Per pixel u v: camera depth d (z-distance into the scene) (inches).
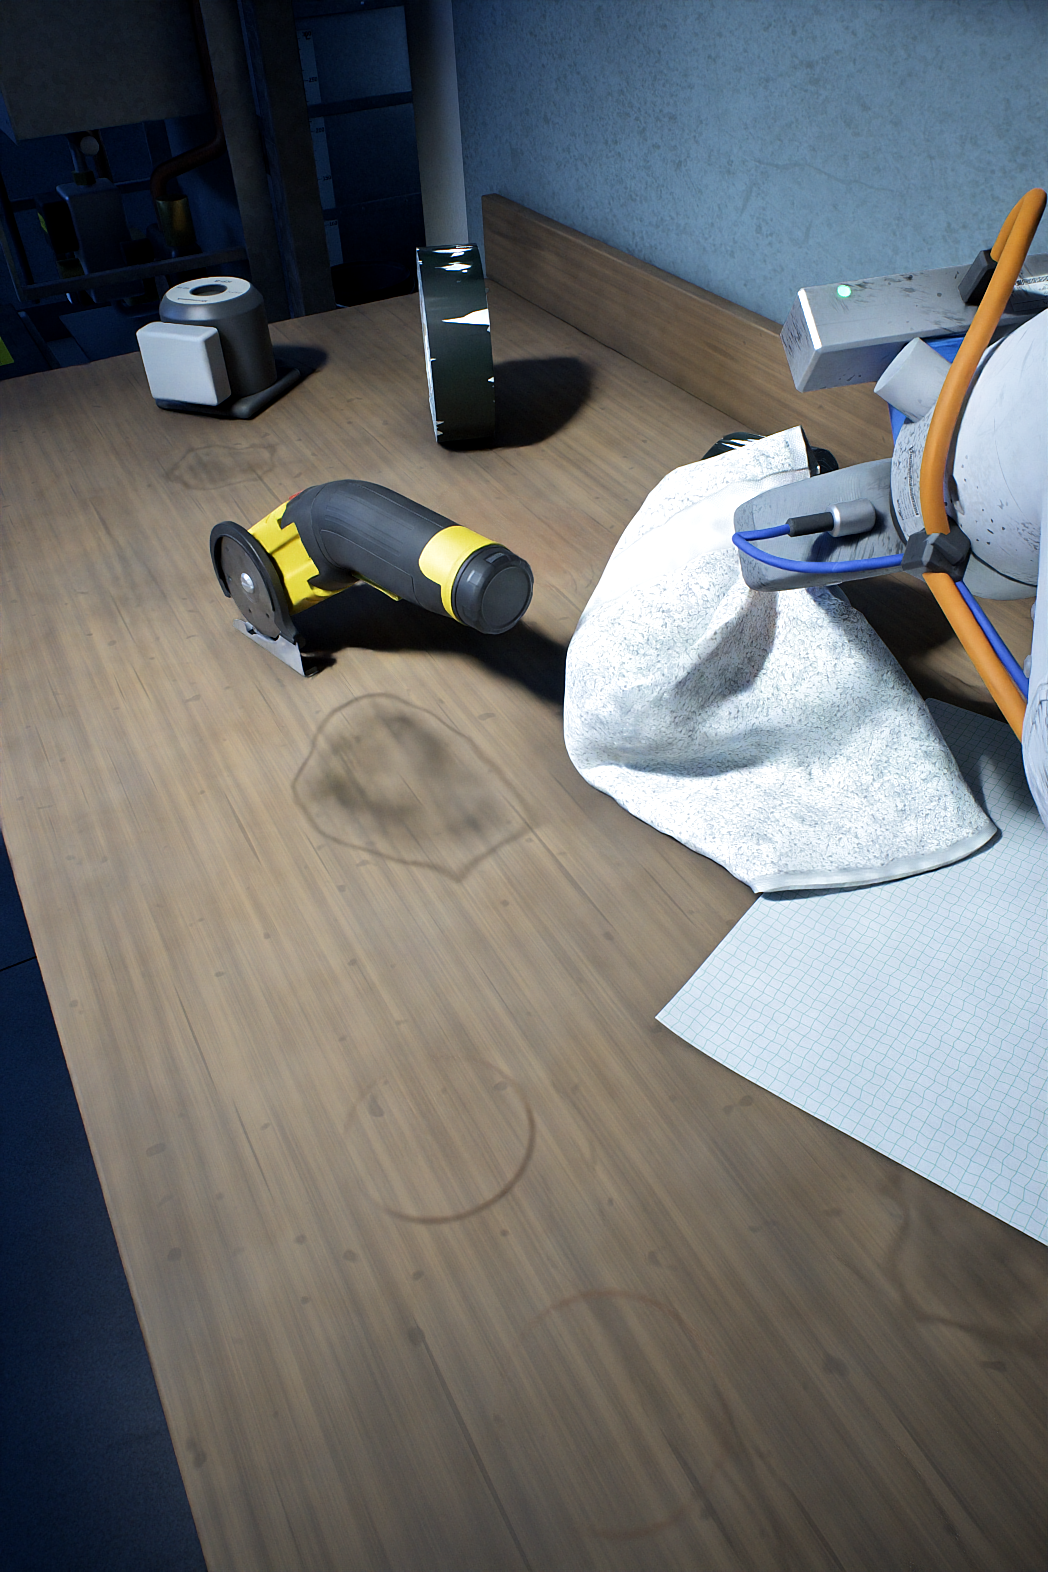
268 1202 16.93
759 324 34.41
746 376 35.57
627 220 39.76
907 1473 13.88
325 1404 14.76
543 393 39.20
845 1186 16.72
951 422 12.49
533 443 36.23
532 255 44.76
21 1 44.92
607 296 41.01
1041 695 10.82
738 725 21.73
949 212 27.85
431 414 38.28
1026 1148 16.99
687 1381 14.78
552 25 39.84
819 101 30.32
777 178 32.64
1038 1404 14.40
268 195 49.79
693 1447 14.19
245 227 50.06
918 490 13.62
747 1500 13.73
